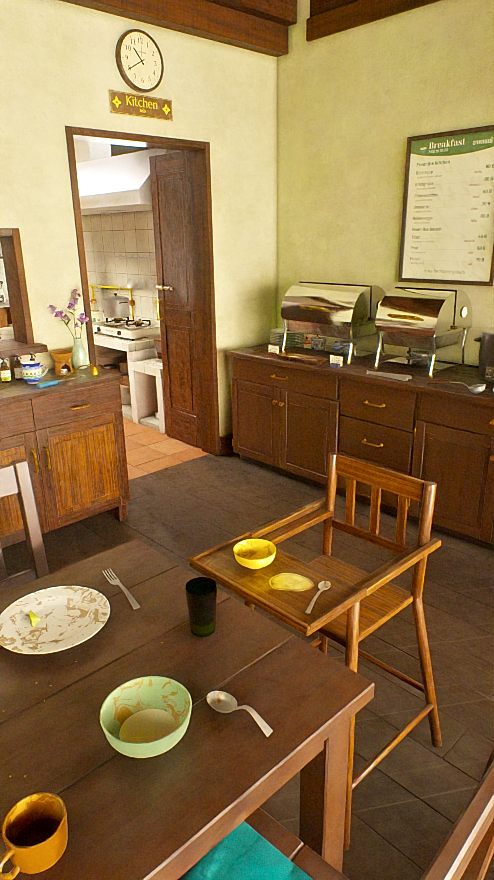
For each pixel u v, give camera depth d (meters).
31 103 2.944
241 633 1.256
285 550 3.055
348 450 3.461
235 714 1.044
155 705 1.038
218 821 0.862
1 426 2.753
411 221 3.498
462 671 2.192
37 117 2.978
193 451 4.481
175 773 0.932
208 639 1.240
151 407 5.203
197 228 3.923
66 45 2.995
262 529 1.704
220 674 1.140
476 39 3.017
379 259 3.726
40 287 3.186
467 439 2.895
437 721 1.833
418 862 1.531
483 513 2.928
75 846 0.823
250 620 1.298
